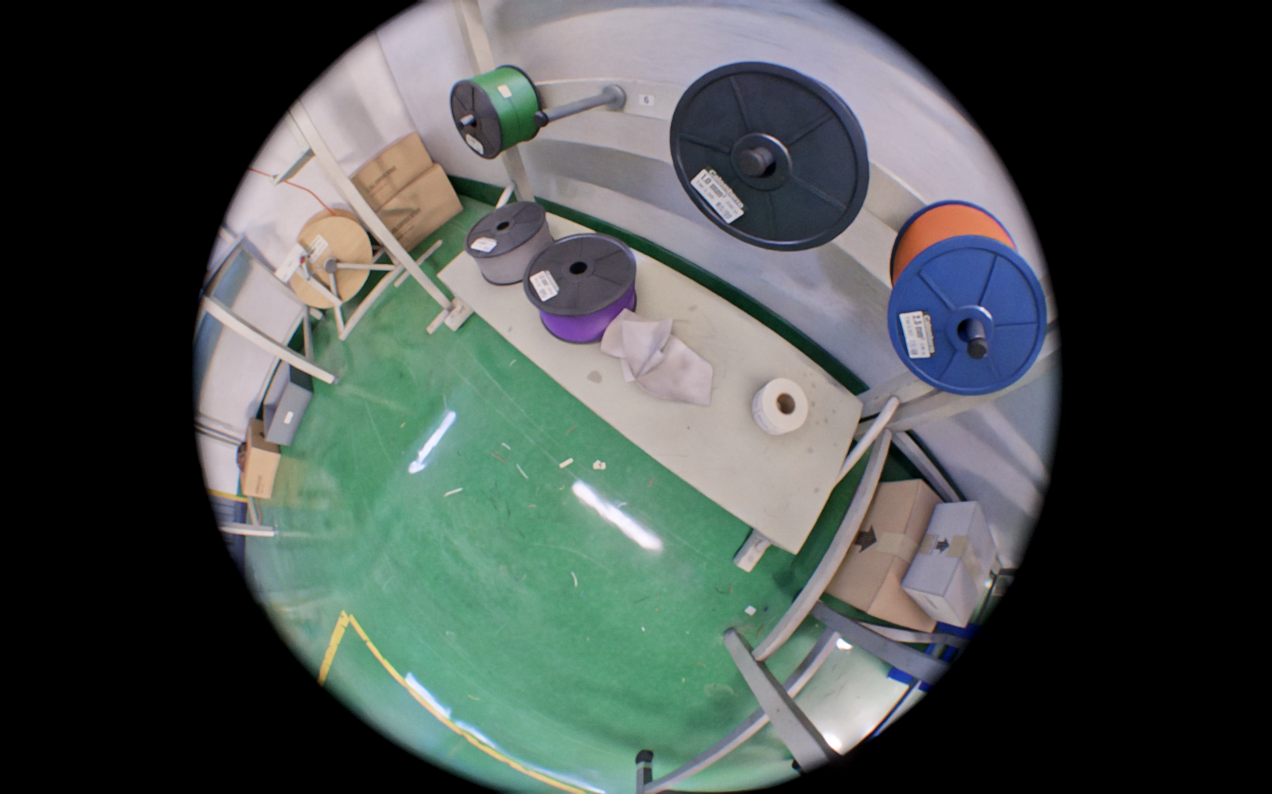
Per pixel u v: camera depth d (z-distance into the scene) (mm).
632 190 561
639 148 439
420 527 548
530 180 738
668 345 434
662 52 213
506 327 503
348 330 799
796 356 463
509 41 237
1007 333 67
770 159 157
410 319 802
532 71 325
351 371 738
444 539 541
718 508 569
